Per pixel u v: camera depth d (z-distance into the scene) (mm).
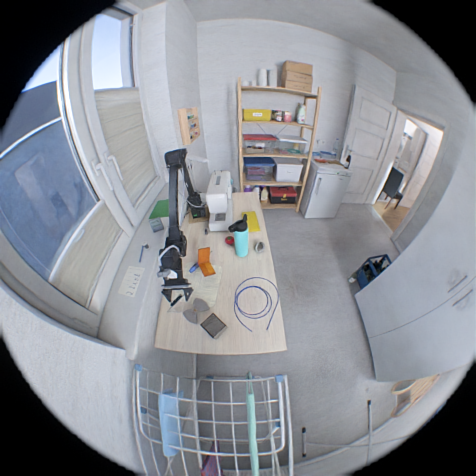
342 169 1616
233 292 714
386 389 514
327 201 1955
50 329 102
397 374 437
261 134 1726
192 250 894
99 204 459
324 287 1451
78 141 281
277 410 665
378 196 2625
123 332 388
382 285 920
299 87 1122
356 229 2054
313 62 1008
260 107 1538
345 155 1844
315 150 1964
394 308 739
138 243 698
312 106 1485
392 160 1799
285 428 520
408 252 681
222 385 845
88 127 313
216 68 1124
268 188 2456
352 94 1178
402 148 2563
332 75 1098
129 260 621
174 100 767
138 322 429
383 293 894
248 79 1259
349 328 1107
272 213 2306
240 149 1594
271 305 664
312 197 1905
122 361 302
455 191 259
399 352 533
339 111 1478
